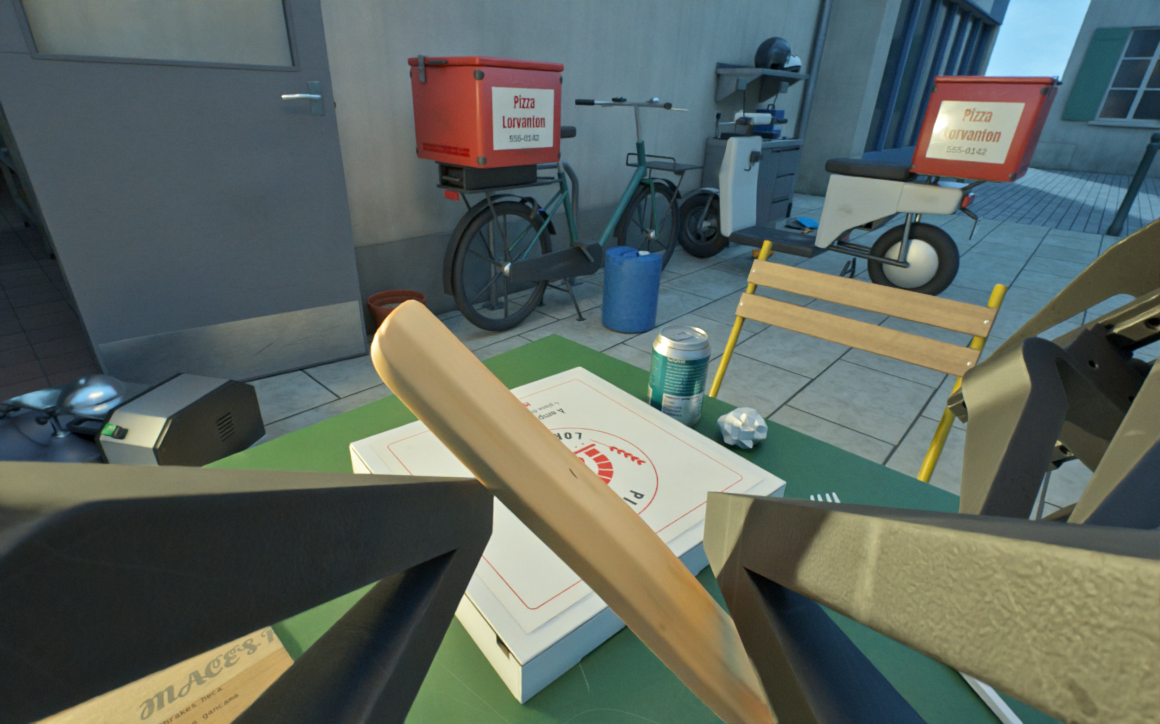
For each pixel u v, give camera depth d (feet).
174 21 5.835
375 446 1.765
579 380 2.220
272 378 7.307
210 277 6.491
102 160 5.560
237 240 6.513
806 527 0.196
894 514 0.171
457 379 0.245
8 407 5.281
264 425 6.305
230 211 6.364
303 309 7.247
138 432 4.650
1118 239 17.298
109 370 6.246
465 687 1.198
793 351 8.651
